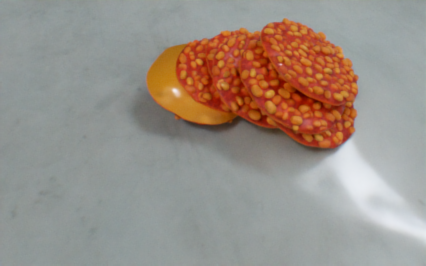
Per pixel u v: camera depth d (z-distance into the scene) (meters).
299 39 0.418
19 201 0.326
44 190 0.335
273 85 0.367
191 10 0.567
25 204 0.324
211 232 0.314
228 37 0.458
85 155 0.365
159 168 0.358
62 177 0.345
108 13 0.550
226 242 0.309
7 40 0.491
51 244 0.300
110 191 0.337
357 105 0.435
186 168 0.360
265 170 0.362
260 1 0.598
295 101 0.366
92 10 0.554
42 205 0.324
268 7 0.585
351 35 0.540
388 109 0.433
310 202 0.340
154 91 0.391
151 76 0.406
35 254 0.294
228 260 0.298
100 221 0.316
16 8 0.547
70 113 0.403
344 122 0.398
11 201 0.325
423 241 0.318
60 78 0.443
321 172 0.364
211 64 0.416
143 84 0.442
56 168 0.352
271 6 0.588
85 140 0.378
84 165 0.356
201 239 0.309
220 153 0.375
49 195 0.331
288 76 0.356
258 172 0.360
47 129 0.386
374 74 0.478
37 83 0.435
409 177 0.365
